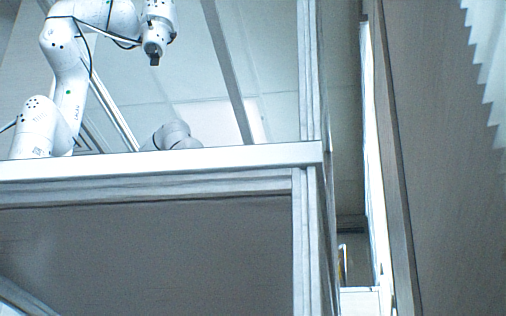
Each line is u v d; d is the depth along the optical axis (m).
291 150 0.806
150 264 1.120
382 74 1.798
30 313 1.292
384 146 1.957
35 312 1.298
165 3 1.383
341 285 2.794
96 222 0.968
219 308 1.340
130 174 0.831
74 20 1.384
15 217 0.959
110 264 1.125
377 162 2.371
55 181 0.851
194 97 3.910
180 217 0.945
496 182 0.545
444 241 0.886
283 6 3.206
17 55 2.913
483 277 0.631
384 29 1.700
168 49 3.518
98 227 0.984
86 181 0.843
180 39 3.443
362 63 2.906
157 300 1.301
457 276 0.794
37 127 1.222
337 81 3.735
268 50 3.506
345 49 3.483
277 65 3.618
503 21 0.410
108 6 1.384
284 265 1.109
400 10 1.267
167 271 1.149
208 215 0.936
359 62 3.577
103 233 1.004
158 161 0.830
